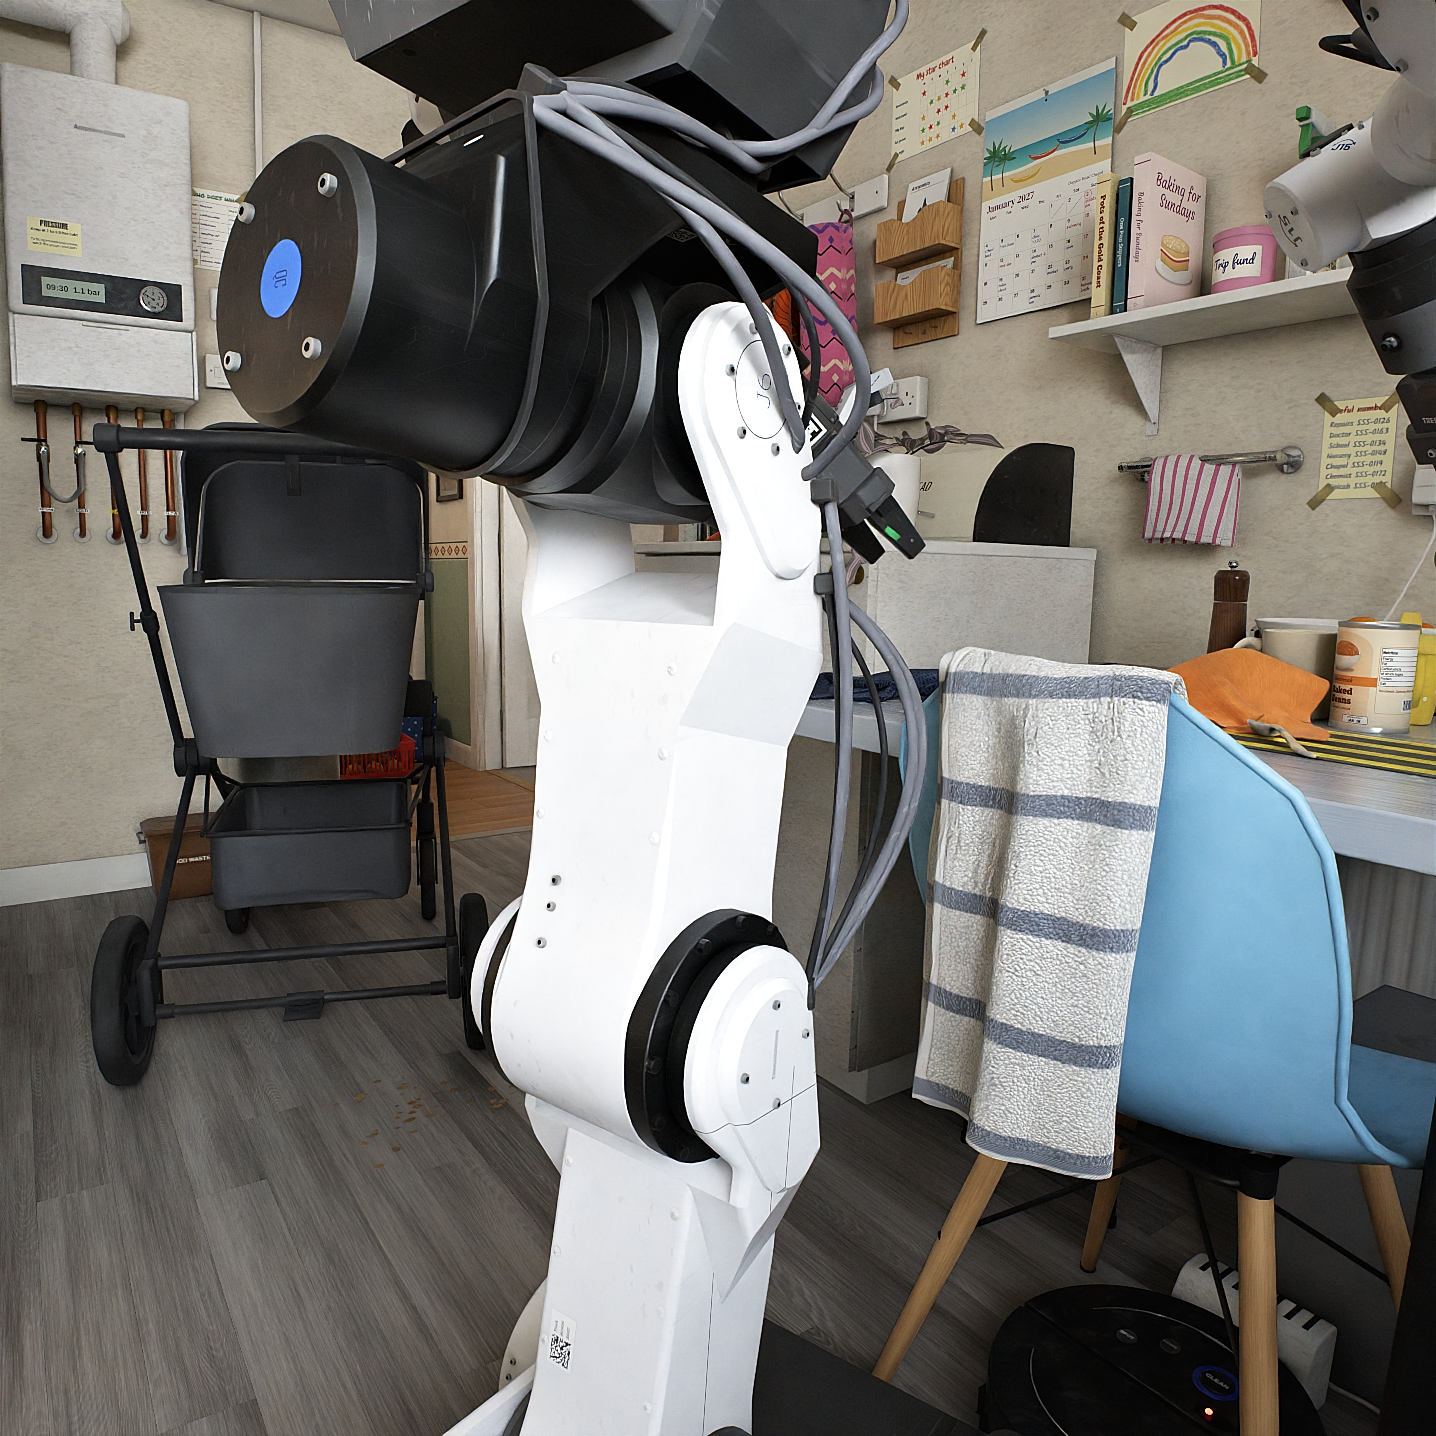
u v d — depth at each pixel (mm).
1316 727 1007
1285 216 629
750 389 490
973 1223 1003
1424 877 1370
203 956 1760
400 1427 1029
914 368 2220
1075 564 1833
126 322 2353
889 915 1671
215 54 2614
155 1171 1464
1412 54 408
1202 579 1713
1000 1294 1247
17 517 2510
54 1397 1042
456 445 433
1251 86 1571
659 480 504
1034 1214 1411
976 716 757
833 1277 1278
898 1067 1743
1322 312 1479
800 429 512
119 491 1696
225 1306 1194
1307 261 637
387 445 422
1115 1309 1097
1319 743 921
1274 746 899
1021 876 704
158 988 1734
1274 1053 684
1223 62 1603
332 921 2550
